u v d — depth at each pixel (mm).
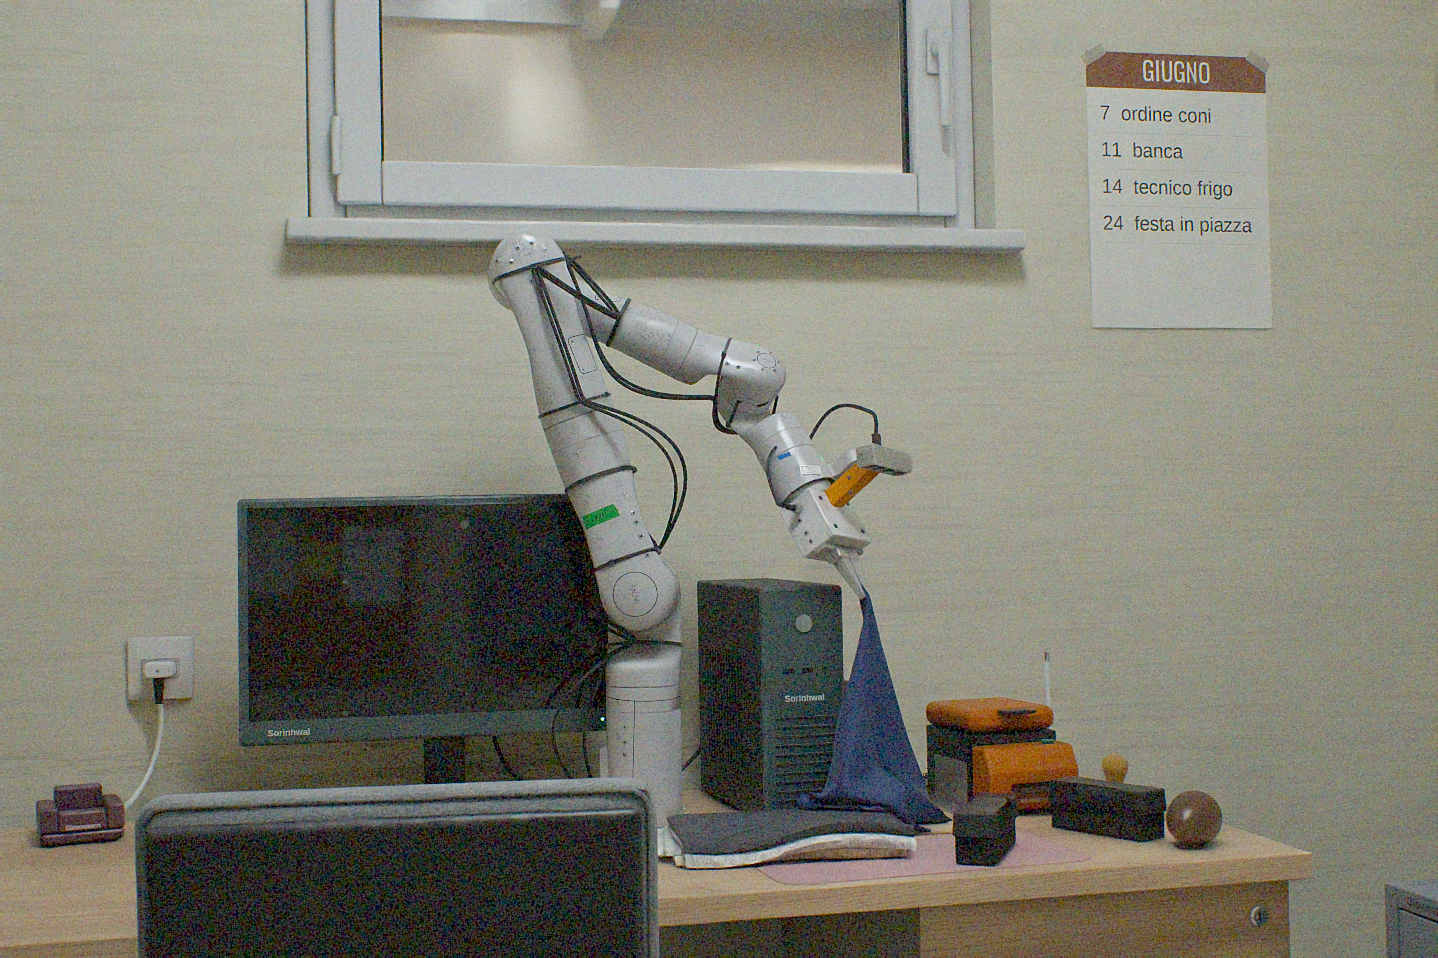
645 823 1473
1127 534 2640
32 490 2294
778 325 2526
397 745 2390
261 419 2361
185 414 2339
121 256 2326
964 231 2541
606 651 2225
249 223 2364
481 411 2427
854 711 2041
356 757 2378
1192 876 1851
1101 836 2001
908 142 2671
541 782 1467
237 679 2345
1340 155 2737
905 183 2631
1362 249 2741
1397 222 2756
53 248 2307
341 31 2450
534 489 2441
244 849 1403
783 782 2096
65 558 2301
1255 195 2698
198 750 2332
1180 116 2673
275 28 2378
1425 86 2774
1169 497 2657
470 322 2427
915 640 2560
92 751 2302
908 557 2561
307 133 2533
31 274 2300
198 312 2346
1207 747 2660
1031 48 2625
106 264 2322
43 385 2300
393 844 1417
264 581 2156
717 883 1789
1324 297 2724
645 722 2103
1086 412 2630
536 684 2204
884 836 1884
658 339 2163
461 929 1428
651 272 2486
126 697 2313
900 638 2555
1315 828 2697
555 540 2229
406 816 1441
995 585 2590
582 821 1435
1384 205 2752
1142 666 2640
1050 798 2060
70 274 2311
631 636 2143
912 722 2556
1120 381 2643
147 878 1399
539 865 1433
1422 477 2755
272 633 2151
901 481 2562
